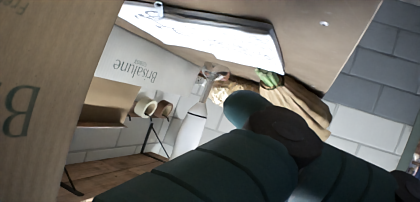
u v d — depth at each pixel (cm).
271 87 46.8
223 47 34.7
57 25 11.4
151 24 33.8
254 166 7.2
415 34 142.1
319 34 22.2
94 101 73.2
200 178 6.3
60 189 86.3
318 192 8.7
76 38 12.8
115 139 136.2
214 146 7.8
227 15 24.7
